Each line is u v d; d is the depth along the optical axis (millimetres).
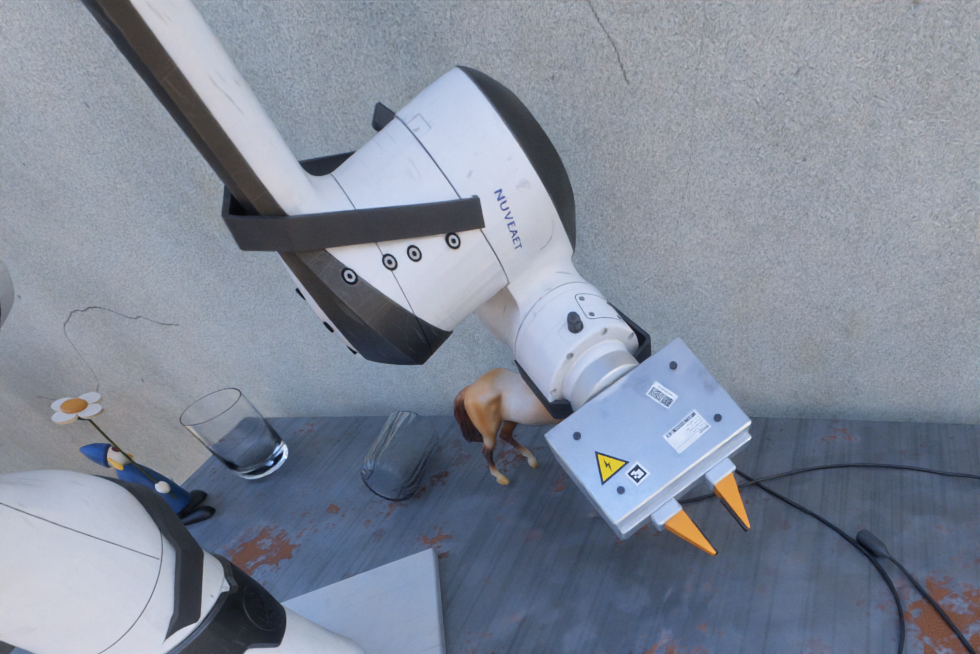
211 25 423
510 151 270
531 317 351
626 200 478
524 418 506
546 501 573
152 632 301
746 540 501
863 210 446
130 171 542
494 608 496
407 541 569
